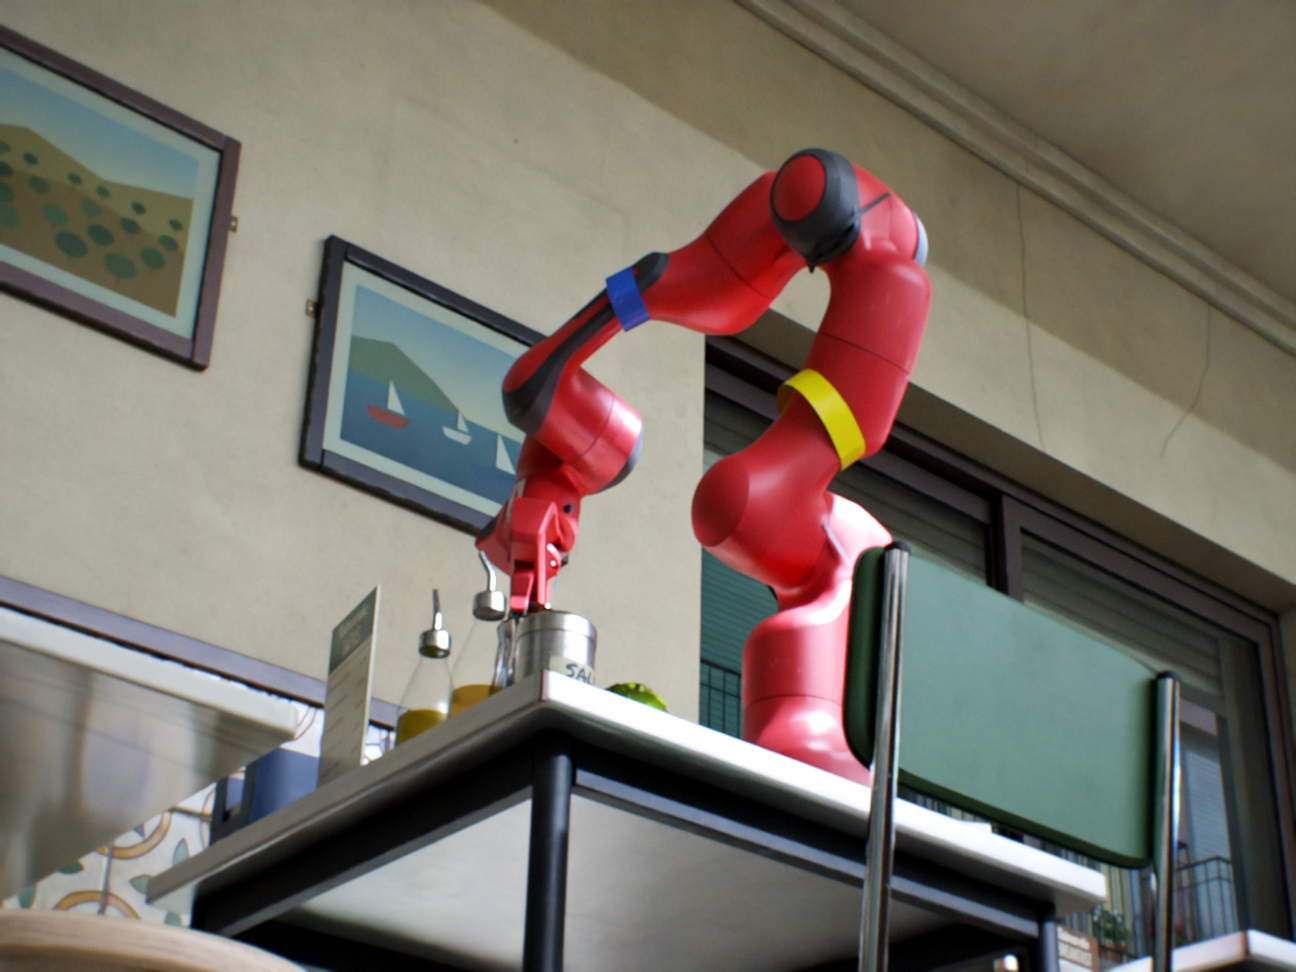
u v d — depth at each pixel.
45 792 1.671
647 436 3.384
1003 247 4.317
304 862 1.789
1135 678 1.596
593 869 1.815
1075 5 4.095
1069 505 4.351
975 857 1.756
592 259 3.444
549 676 1.488
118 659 1.456
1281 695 4.672
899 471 4.081
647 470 3.356
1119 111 4.381
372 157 3.185
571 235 3.429
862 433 2.010
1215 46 4.190
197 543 2.728
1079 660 1.553
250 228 2.974
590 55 3.625
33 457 2.608
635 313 2.176
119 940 1.020
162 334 2.780
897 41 4.206
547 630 1.591
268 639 2.750
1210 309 4.831
